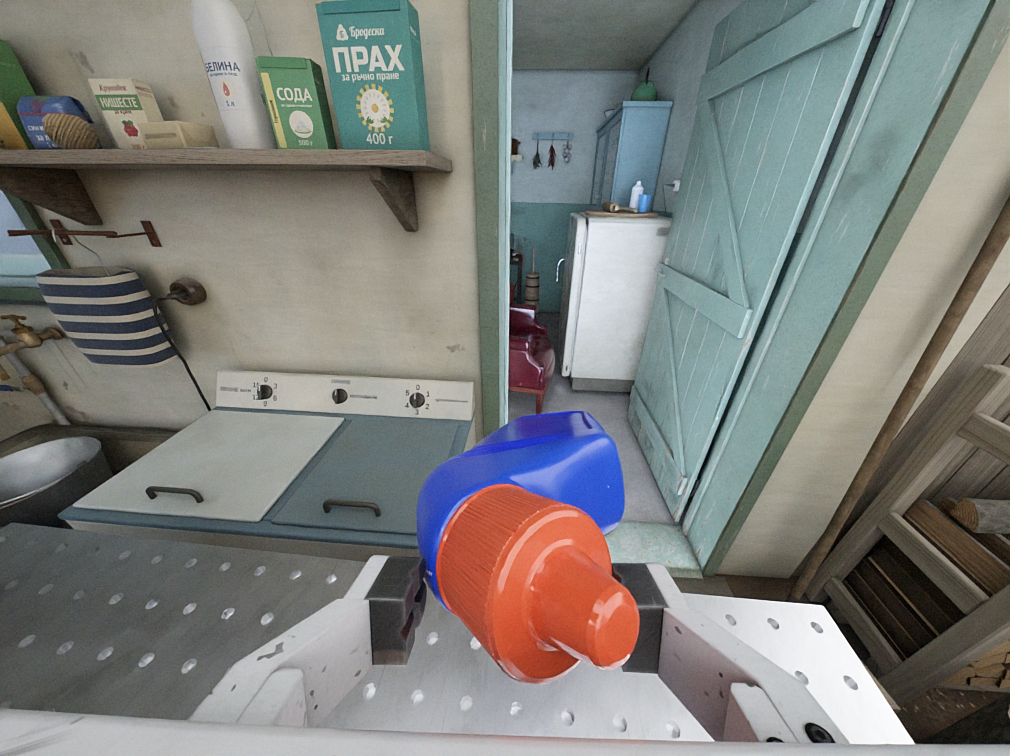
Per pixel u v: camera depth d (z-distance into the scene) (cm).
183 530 61.1
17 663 33.7
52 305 76.6
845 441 96.3
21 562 42.8
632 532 145.9
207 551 44.9
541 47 253.9
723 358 118.1
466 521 8.8
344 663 7.1
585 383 244.3
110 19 60.7
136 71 64.4
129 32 61.5
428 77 62.1
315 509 62.4
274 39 60.8
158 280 85.9
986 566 80.9
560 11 202.3
